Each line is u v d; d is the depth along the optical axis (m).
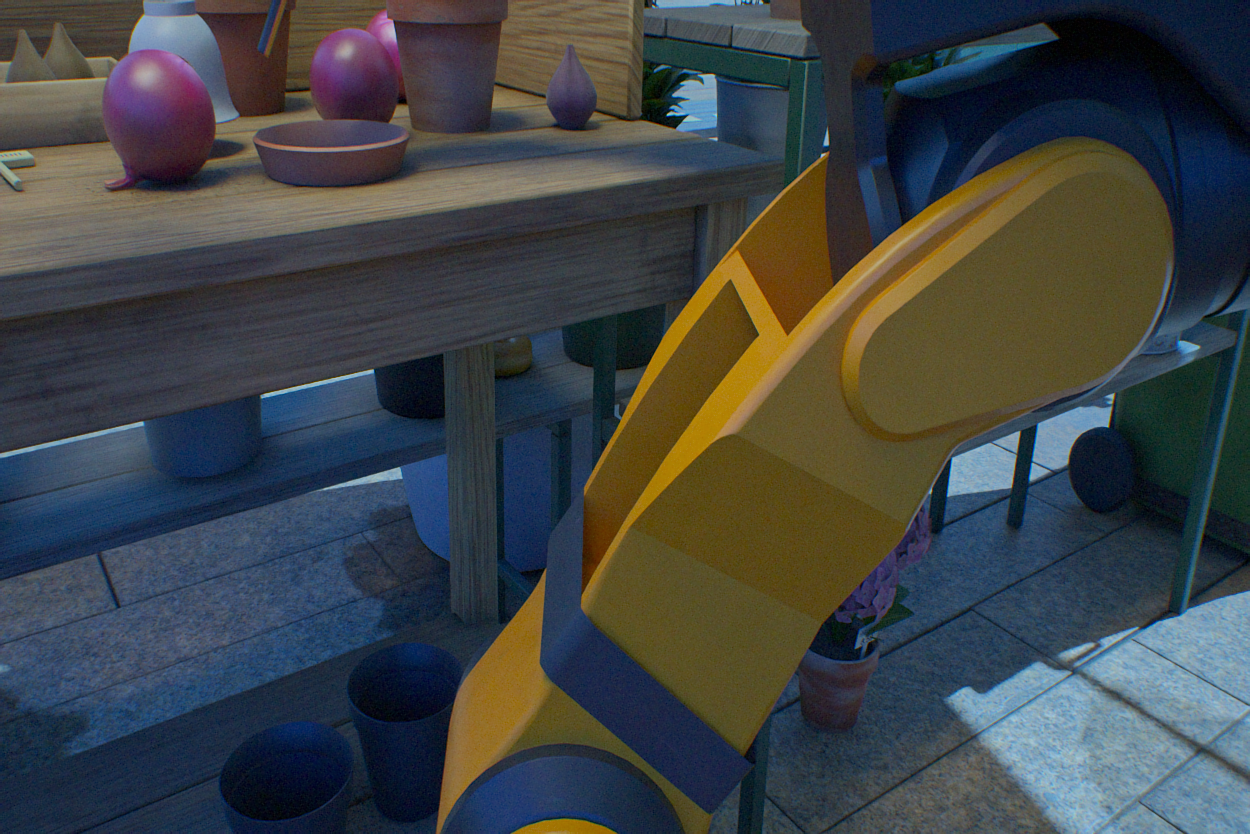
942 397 0.437
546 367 1.644
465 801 0.529
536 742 0.530
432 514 2.015
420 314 0.719
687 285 0.852
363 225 0.649
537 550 2.004
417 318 0.719
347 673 1.283
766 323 0.481
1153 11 0.415
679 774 0.537
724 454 0.457
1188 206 0.446
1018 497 2.188
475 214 0.692
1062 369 0.435
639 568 0.501
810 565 0.490
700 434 0.471
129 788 1.108
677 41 1.203
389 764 1.038
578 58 0.935
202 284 0.602
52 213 0.649
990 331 0.429
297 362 0.677
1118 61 0.453
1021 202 0.414
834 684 1.594
